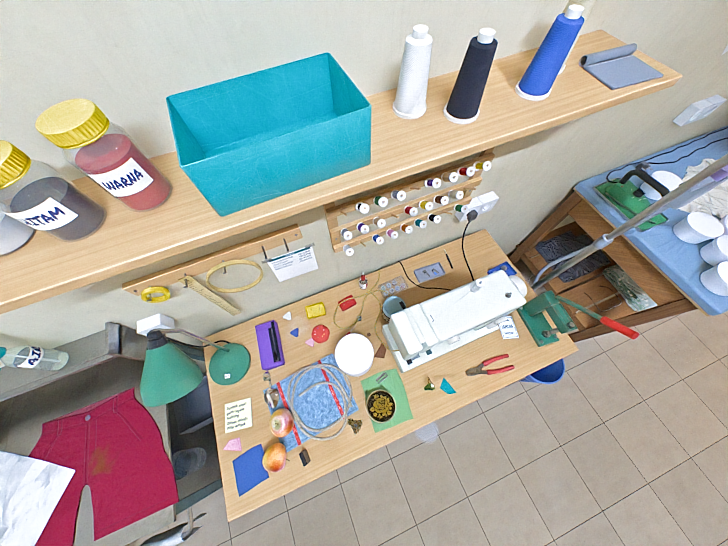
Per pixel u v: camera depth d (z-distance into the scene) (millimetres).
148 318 809
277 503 1374
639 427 1465
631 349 1646
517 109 452
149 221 372
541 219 1488
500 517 1319
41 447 781
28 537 684
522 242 1739
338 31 388
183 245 358
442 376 924
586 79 483
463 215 977
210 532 1333
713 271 929
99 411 818
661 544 1255
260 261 793
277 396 903
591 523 1297
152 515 706
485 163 702
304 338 1000
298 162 347
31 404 839
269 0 333
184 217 373
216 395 923
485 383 910
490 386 905
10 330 636
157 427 796
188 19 320
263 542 1309
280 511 1359
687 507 1310
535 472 1393
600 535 1277
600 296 1557
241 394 922
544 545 1268
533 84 446
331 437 847
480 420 1506
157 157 431
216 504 1381
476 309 729
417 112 446
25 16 274
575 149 961
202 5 315
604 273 1604
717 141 1280
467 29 457
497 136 424
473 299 743
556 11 491
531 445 1446
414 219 880
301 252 835
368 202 707
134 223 372
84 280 343
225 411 896
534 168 962
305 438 853
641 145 1160
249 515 1357
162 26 317
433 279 1089
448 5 415
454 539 1289
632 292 1525
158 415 812
